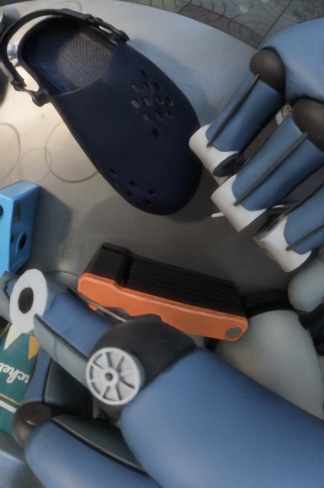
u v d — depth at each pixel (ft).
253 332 0.876
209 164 0.447
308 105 0.214
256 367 0.746
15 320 0.268
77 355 0.208
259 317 0.923
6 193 0.642
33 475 0.252
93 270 0.730
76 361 0.207
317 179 0.765
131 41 0.545
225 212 0.462
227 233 0.891
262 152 0.358
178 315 0.740
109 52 0.514
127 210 0.860
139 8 0.451
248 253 0.927
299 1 1.170
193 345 0.228
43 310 0.256
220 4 1.647
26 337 0.622
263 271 0.964
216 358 0.200
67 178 0.803
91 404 0.371
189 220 0.872
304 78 0.196
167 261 0.951
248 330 0.899
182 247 0.922
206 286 0.902
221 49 0.553
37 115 0.676
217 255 0.934
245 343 0.862
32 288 0.279
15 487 0.189
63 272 0.987
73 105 0.435
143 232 0.898
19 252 0.806
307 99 0.215
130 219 0.875
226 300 0.856
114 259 0.826
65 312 0.259
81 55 0.509
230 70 0.598
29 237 0.882
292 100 0.248
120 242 0.919
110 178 0.628
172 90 0.494
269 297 0.957
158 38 0.540
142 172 0.594
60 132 0.718
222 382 0.165
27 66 0.430
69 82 0.564
